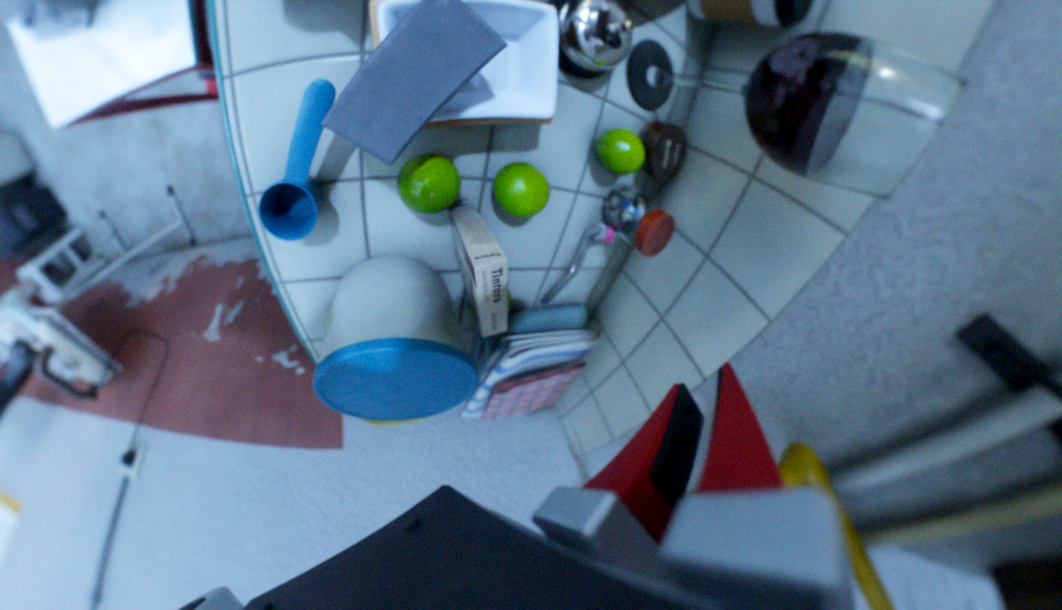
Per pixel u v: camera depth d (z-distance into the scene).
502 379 0.343
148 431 0.273
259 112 0.119
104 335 0.371
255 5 0.060
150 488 0.192
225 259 0.815
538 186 0.181
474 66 0.092
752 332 0.144
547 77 0.118
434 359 0.181
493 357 0.332
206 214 0.777
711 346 0.195
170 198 0.620
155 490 0.196
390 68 0.086
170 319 0.531
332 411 0.485
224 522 0.228
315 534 0.280
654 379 0.282
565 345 0.326
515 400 0.384
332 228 0.215
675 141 0.174
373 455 0.433
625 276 0.341
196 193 0.689
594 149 0.205
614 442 0.359
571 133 0.191
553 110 0.134
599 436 0.388
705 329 0.205
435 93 0.101
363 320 0.183
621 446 0.340
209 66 0.148
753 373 0.143
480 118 0.145
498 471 0.438
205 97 0.347
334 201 0.197
